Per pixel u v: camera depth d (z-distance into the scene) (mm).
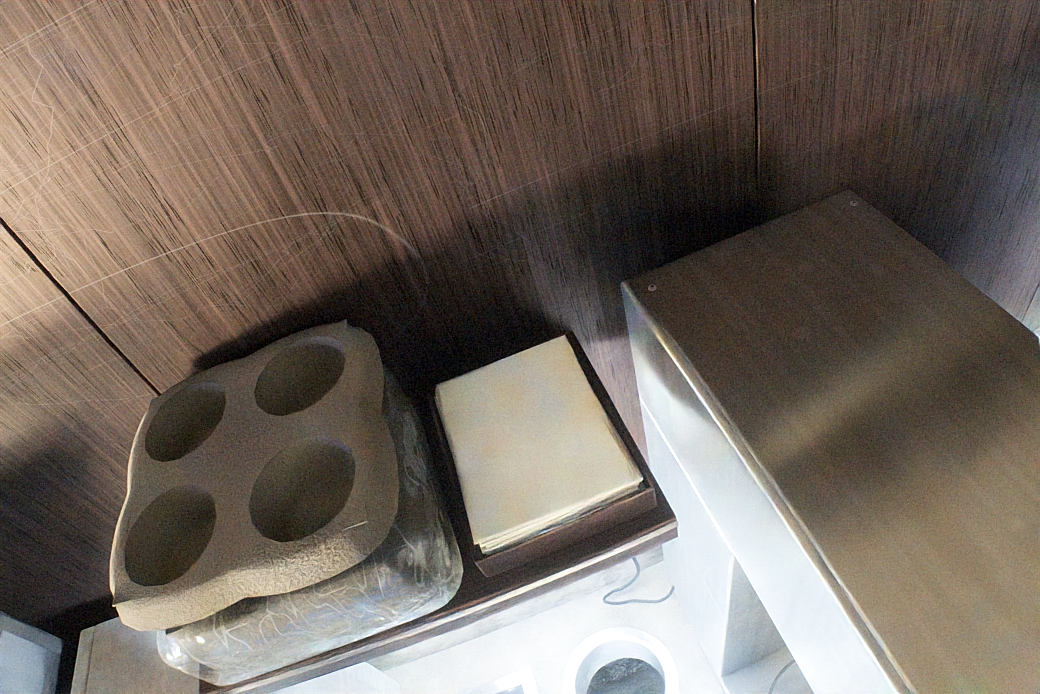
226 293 464
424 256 500
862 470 334
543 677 903
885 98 530
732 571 514
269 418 424
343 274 487
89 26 317
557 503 435
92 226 394
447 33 391
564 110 452
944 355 369
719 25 440
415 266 503
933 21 488
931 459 325
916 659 258
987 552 281
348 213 455
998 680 240
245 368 470
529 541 428
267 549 346
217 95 369
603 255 555
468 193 475
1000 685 239
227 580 339
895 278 425
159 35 334
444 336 561
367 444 384
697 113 486
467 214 487
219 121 380
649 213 540
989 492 301
